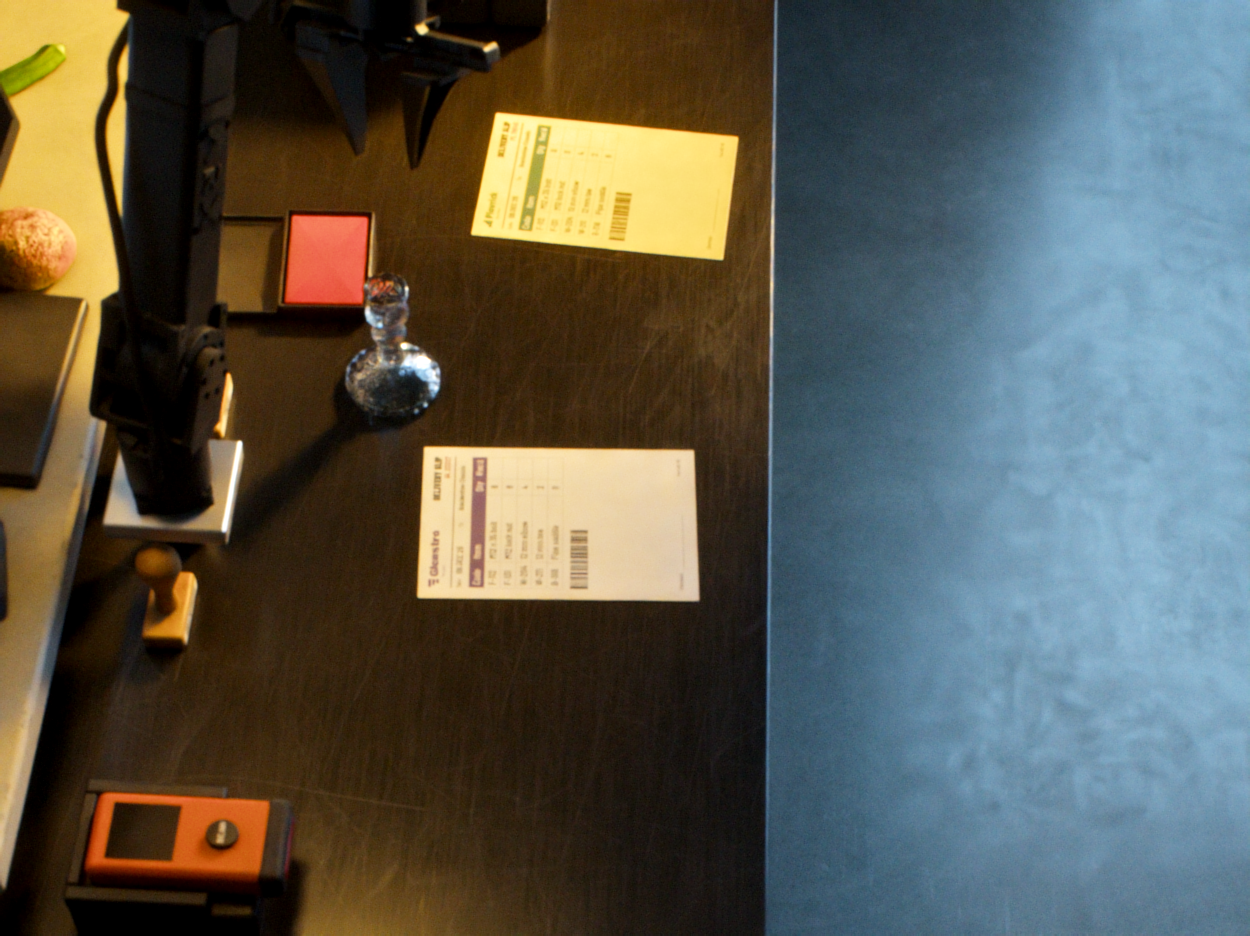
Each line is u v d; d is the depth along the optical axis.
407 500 1.651
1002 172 3.186
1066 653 2.735
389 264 1.780
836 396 2.954
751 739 1.543
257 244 1.785
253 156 1.842
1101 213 3.145
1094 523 2.846
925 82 3.284
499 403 1.704
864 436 2.918
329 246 1.770
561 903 1.470
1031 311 3.042
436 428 1.689
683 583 1.613
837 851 2.576
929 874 2.562
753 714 1.554
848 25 3.347
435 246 1.792
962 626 2.754
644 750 1.536
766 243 1.801
